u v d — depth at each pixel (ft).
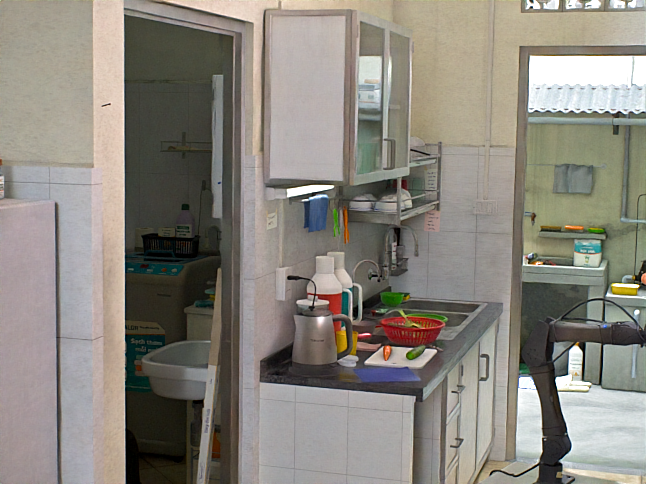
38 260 9.074
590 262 26.109
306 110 13.035
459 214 19.072
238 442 13.260
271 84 13.130
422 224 19.280
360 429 13.132
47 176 9.419
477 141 18.899
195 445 14.660
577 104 25.181
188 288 18.731
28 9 9.362
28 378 9.013
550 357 10.048
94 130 9.307
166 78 20.473
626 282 25.324
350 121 12.878
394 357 14.358
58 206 9.416
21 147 9.512
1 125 9.548
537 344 9.895
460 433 15.884
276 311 13.925
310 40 12.937
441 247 19.221
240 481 13.375
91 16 9.197
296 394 13.328
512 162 18.719
